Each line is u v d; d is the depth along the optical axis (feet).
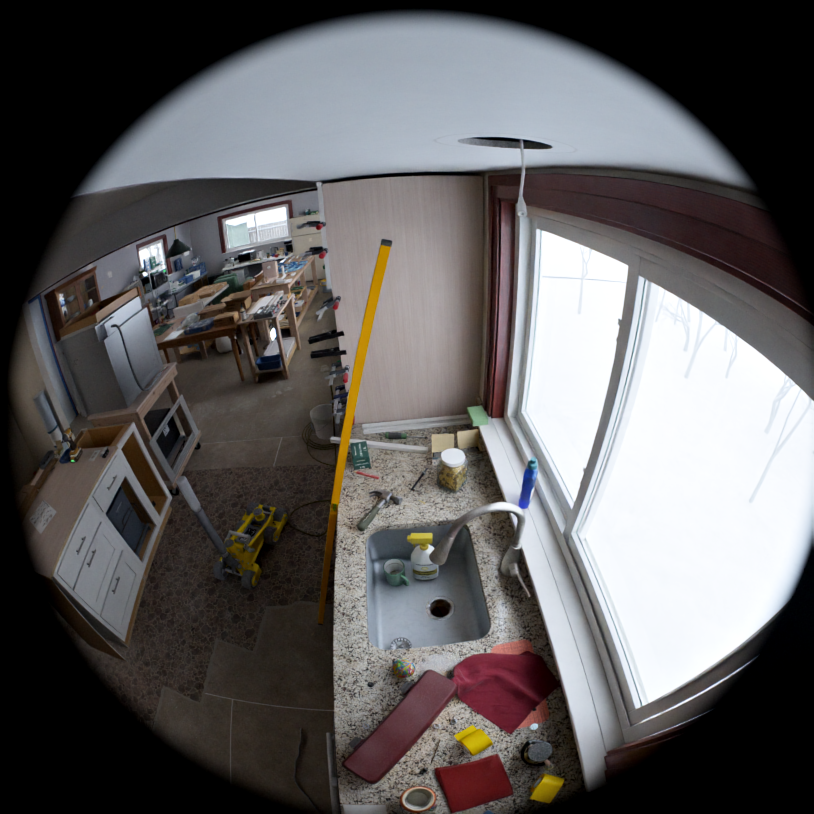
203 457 10.480
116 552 5.480
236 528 7.794
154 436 8.114
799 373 0.845
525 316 4.534
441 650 3.169
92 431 6.859
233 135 0.662
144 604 6.065
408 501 4.862
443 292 5.188
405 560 4.967
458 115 0.790
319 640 6.012
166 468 8.482
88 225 5.064
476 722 2.484
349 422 4.114
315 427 10.897
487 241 4.645
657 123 0.464
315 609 6.585
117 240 5.845
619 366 2.426
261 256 26.600
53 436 8.413
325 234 4.527
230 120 0.517
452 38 0.268
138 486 6.902
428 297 5.213
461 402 6.288
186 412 9.968
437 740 2.351
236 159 1.050
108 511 6.377
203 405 13.033
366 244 4.681
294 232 24.695
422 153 1.875
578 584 3.159
